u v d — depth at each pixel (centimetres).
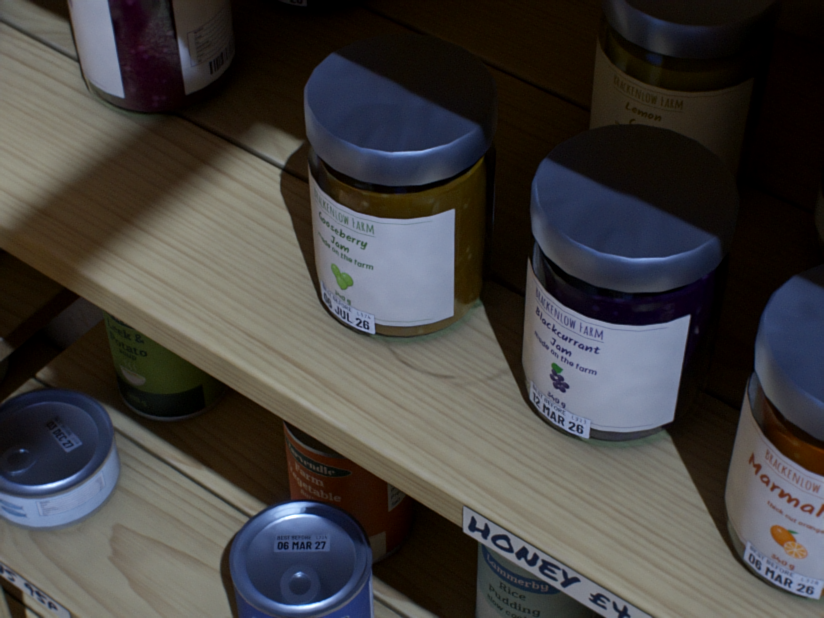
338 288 66.8
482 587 93.6
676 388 61.9
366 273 65.0
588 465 63.7
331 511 91.1
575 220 57.8
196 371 106.7
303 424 66.9
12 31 82.5
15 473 102.4
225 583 100.7
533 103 78.5
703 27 65.2
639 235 57.2
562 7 83.6
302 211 73.5
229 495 105.2
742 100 68.7
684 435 64.7
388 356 67.6
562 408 63.3
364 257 64.4
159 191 74.4
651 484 63.1
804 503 55.4
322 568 88.6
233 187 74.6
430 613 99.1
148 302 69.8
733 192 58.7
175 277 70.8
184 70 75.8
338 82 63.0
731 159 71.0
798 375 52.8
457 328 68.6
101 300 71.5
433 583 100.6
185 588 100.4
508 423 65.2
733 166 71.5
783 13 81.8
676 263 56.7
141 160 75.9
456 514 63.6
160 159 75.9
